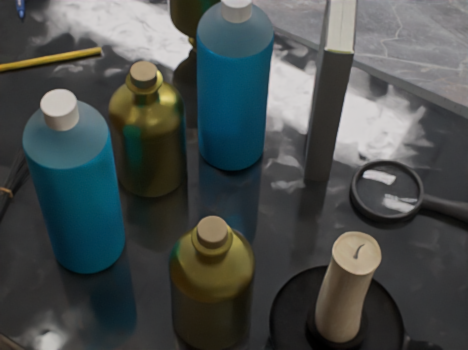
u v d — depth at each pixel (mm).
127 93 878
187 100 1042
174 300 796
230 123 903
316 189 968
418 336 862
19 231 922
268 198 959
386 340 824
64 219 802
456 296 891
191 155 992
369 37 1379
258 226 936
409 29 1393
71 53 1074
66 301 874
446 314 878
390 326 831
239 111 888
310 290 855
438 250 924
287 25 1390
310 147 929
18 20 1117
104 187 787
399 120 1034
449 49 1369
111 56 1083
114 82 1056
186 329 818
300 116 1033
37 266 897
